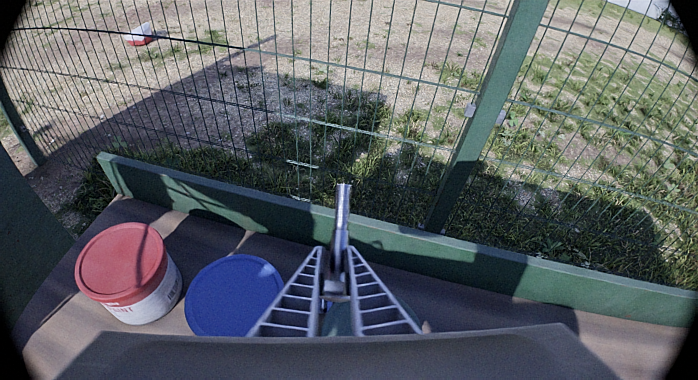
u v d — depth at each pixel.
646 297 0.359
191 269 0.413
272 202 0.401
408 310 0.316
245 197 0.406
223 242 0.445
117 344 0.064
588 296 0.384
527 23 0.650
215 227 0.461
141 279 0.314
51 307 0.352
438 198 1.086
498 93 0.778
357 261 0.163
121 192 0.480
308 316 0.112
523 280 0.391
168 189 0.438
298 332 0.103
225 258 0.339
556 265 0.367
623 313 0.394
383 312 0.115
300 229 0.427
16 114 1.432
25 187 0.590
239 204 0.420
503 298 0.420
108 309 0.327
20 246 0.596
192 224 0.461
